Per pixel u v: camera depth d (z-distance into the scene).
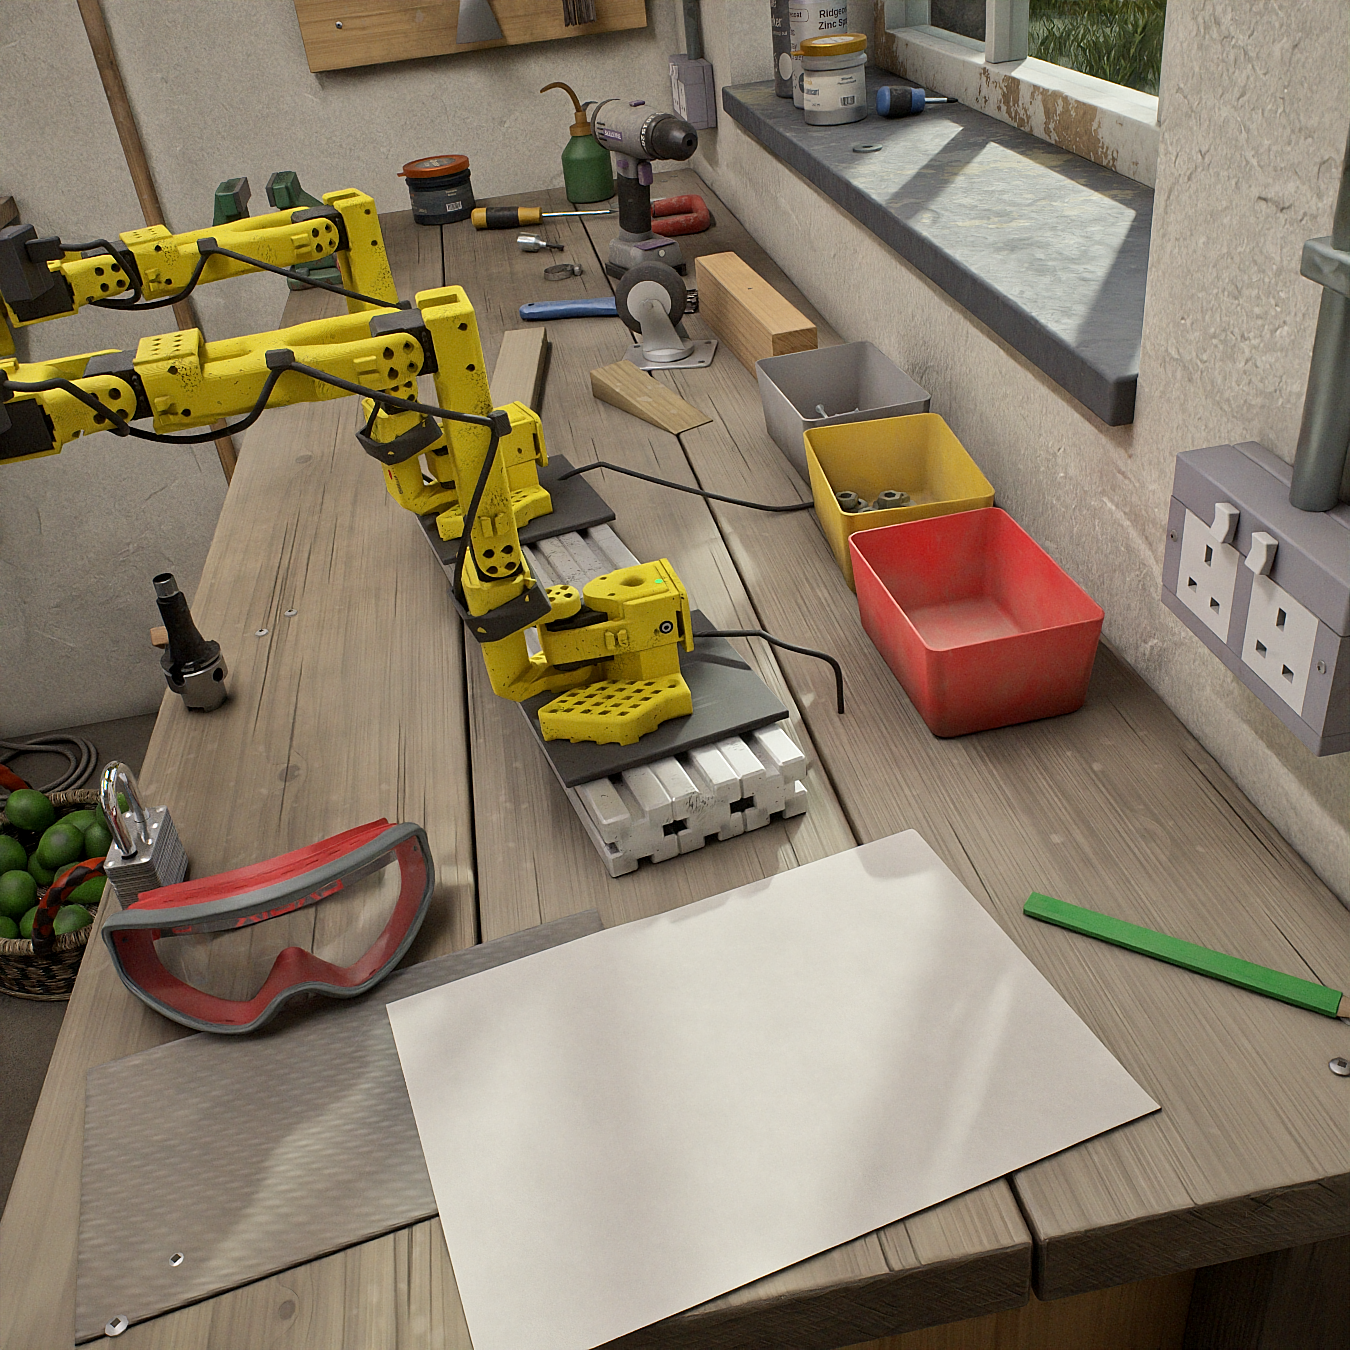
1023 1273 0.522
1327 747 0.571
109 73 1.971
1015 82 1.346
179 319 2.171
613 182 2.081
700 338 1.463
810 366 1.195
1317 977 0.608
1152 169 1.104
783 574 0.986
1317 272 0.539
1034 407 0.930
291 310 1.733
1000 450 1.012
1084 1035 0.593
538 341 1.445
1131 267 0.936
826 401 1.212
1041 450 0.931
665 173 2.193
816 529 1.042
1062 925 0.649
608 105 1.600
